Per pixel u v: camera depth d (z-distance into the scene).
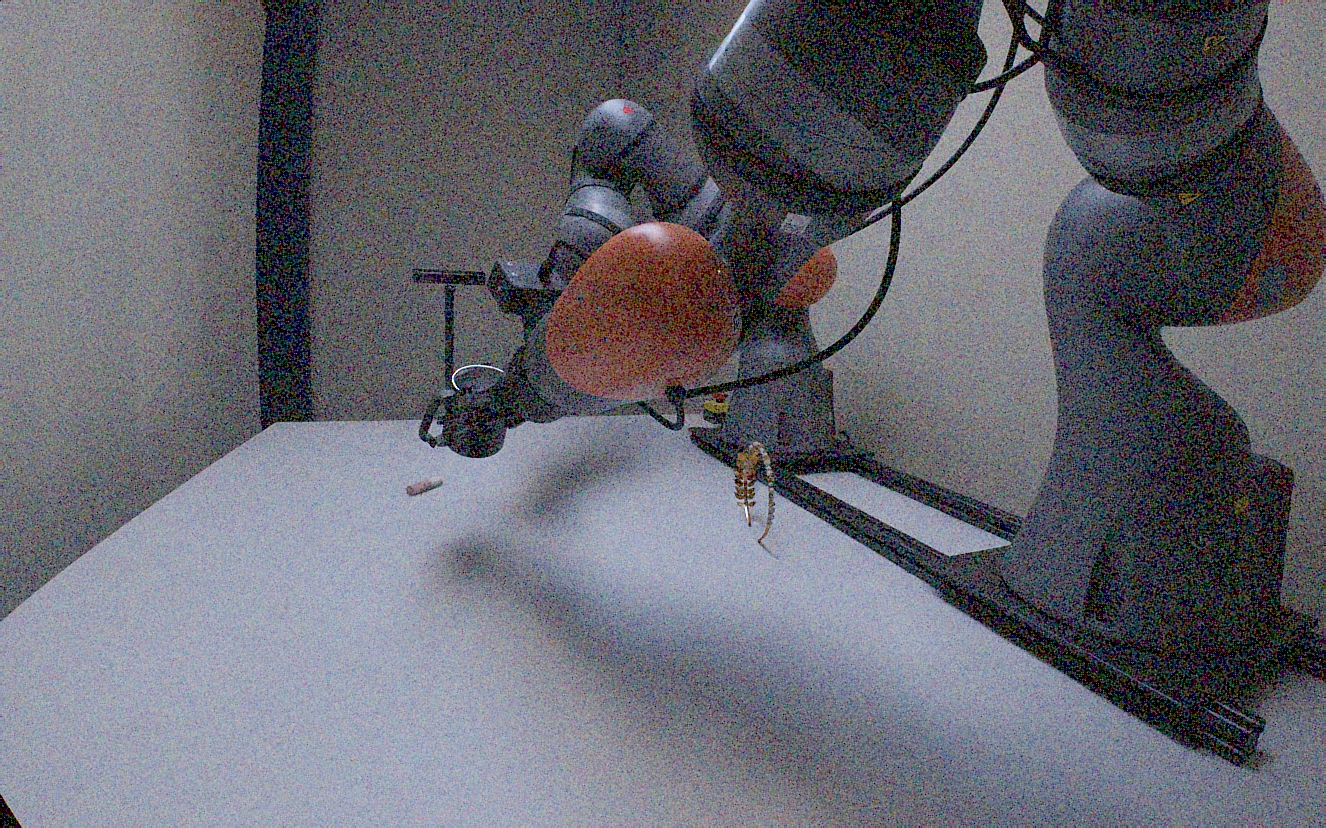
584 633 0.518
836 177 0.295
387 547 0.675
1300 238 0.358
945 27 0.250
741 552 0.715
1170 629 0.422
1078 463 0.503
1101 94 0.302
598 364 0.411
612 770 0.356
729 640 0.517
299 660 0.442
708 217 1.062
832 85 0.265
